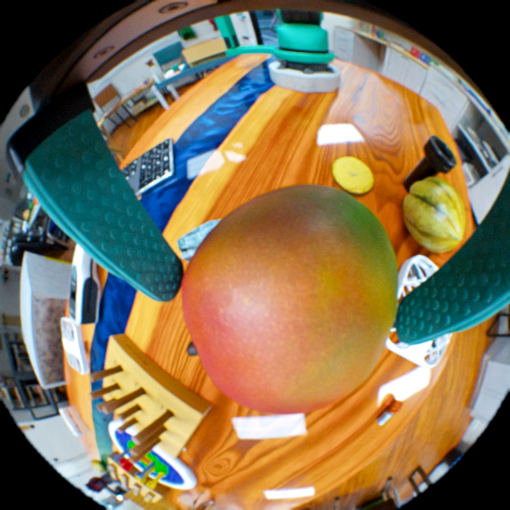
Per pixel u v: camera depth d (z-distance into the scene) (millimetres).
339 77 218
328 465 134
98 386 236
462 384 443
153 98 1523
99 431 218
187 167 266
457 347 584
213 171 253
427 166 125
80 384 251
